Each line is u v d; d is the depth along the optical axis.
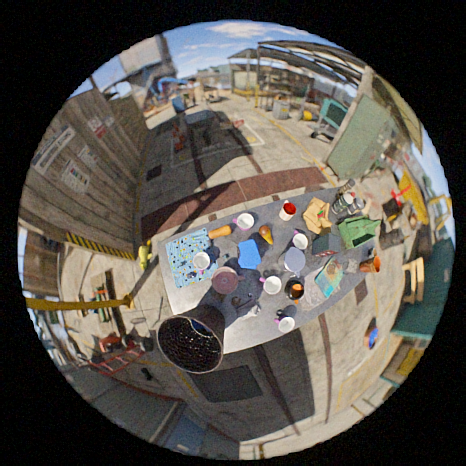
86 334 1.024
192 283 0.670
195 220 1.717
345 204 0.619
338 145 1.396
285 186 1.828
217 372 1.119
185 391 0.947
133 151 1.836
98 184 0.924
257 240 0.725
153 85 4.066
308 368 1.041
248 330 0.590
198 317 0.376
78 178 0.531
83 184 0.638
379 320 1.052
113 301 1.068
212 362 0.336
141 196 1.915
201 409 0.772
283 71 2.210
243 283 0.664
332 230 0.725
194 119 2.016
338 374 0.855
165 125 2.847
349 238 0.628
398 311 0.934
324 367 0.993
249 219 0.728
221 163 2.007
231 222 0.759
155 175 2.042
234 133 2.313
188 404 0.807
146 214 1.794
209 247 0.722
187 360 0.346
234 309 0.627
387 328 0.903
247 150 2.094
